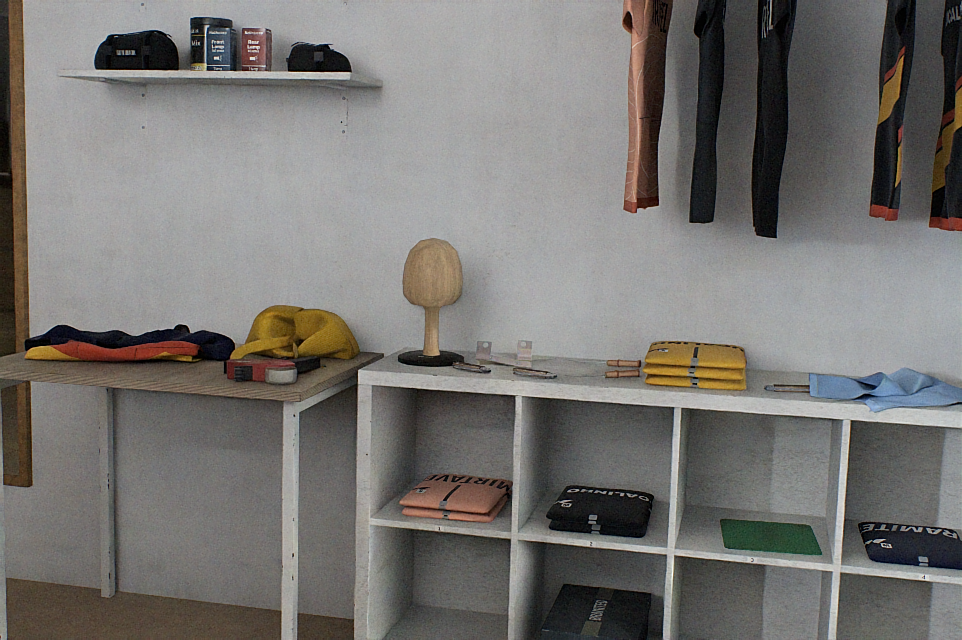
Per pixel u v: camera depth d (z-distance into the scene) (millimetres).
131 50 3162
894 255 2963
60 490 3598
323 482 3394
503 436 3244
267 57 3115
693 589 3172
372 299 3295
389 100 3217
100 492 3498
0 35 3447
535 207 3158
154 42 3156
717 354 2817
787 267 3026
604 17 3058
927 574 2649
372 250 3278
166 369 2942
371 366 2952
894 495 3022
